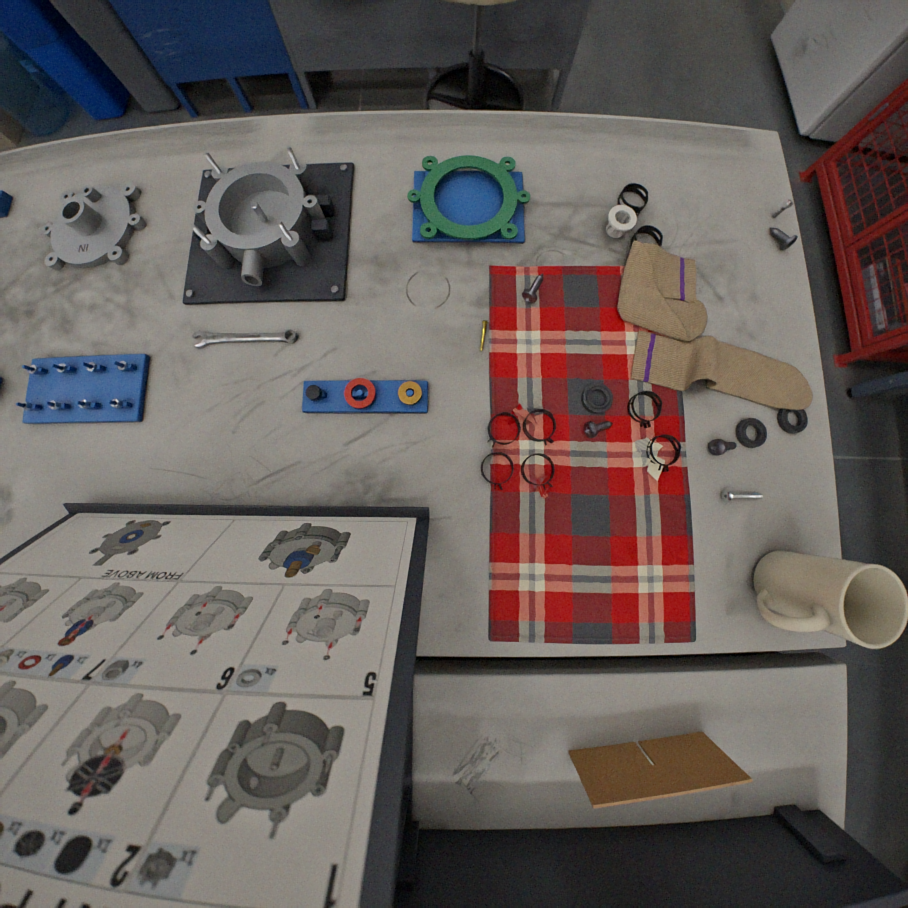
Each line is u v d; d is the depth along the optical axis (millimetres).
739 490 373
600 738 347
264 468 375
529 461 375
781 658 375
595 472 374
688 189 410
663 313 377
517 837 329
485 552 366
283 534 328
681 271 394
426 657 438
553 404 381
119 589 263
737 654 435
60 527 332
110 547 307
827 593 280
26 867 122
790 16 1277
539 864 301
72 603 249
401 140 416
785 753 344
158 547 309
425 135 417
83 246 393
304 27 1093
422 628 359
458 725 349
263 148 416
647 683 353
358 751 172
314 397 359
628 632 357
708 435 379
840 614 268
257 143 417
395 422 380
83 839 134
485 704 351
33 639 220
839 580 276
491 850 315
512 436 377
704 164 414
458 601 361
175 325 392
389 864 136
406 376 385
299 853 137
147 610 247
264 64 1204
